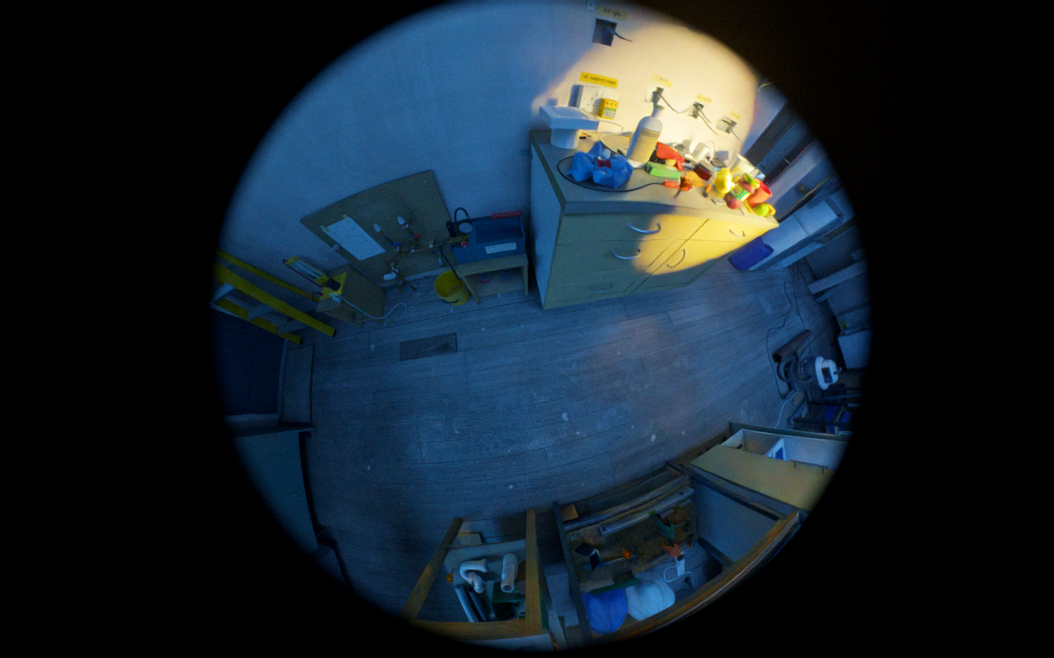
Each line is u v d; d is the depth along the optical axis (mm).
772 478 408
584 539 623
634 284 1008
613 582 518
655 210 443
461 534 746
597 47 282
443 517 786
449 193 723
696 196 466
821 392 1139
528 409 1058
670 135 568
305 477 701
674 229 562
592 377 1145
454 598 556
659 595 472
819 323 1518
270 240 485
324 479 734
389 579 541
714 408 1091
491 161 633
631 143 417
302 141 276
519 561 562
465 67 301
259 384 713
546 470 941
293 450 624
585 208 416
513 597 420
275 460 486
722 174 506
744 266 1498
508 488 890
